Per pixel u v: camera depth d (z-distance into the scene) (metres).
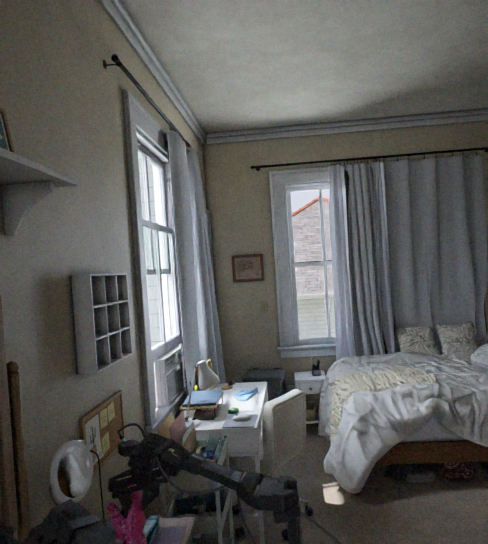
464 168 4.856
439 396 3.303
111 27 2.533
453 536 2.826
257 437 2.694
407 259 4.913
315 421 4.713
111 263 2.321
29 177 1.390
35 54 1.722
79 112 2.064
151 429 2.646
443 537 2.823
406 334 4.857
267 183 5.090
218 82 3.754
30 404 1.546
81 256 1.993
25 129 1.622
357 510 3.198
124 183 2.581
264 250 5.108
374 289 4.826
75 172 1.987
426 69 3.762
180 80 3.669
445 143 4.943
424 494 3.357
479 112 4.863
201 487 2.200
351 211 4.846
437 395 3.292
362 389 3.501
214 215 5.140
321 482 3.649
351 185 4.848
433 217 4.842
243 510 3.297
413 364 4.327
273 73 3.649
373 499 3.333
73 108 2.007
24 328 1.540
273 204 5.057
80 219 2.006
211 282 3.940
